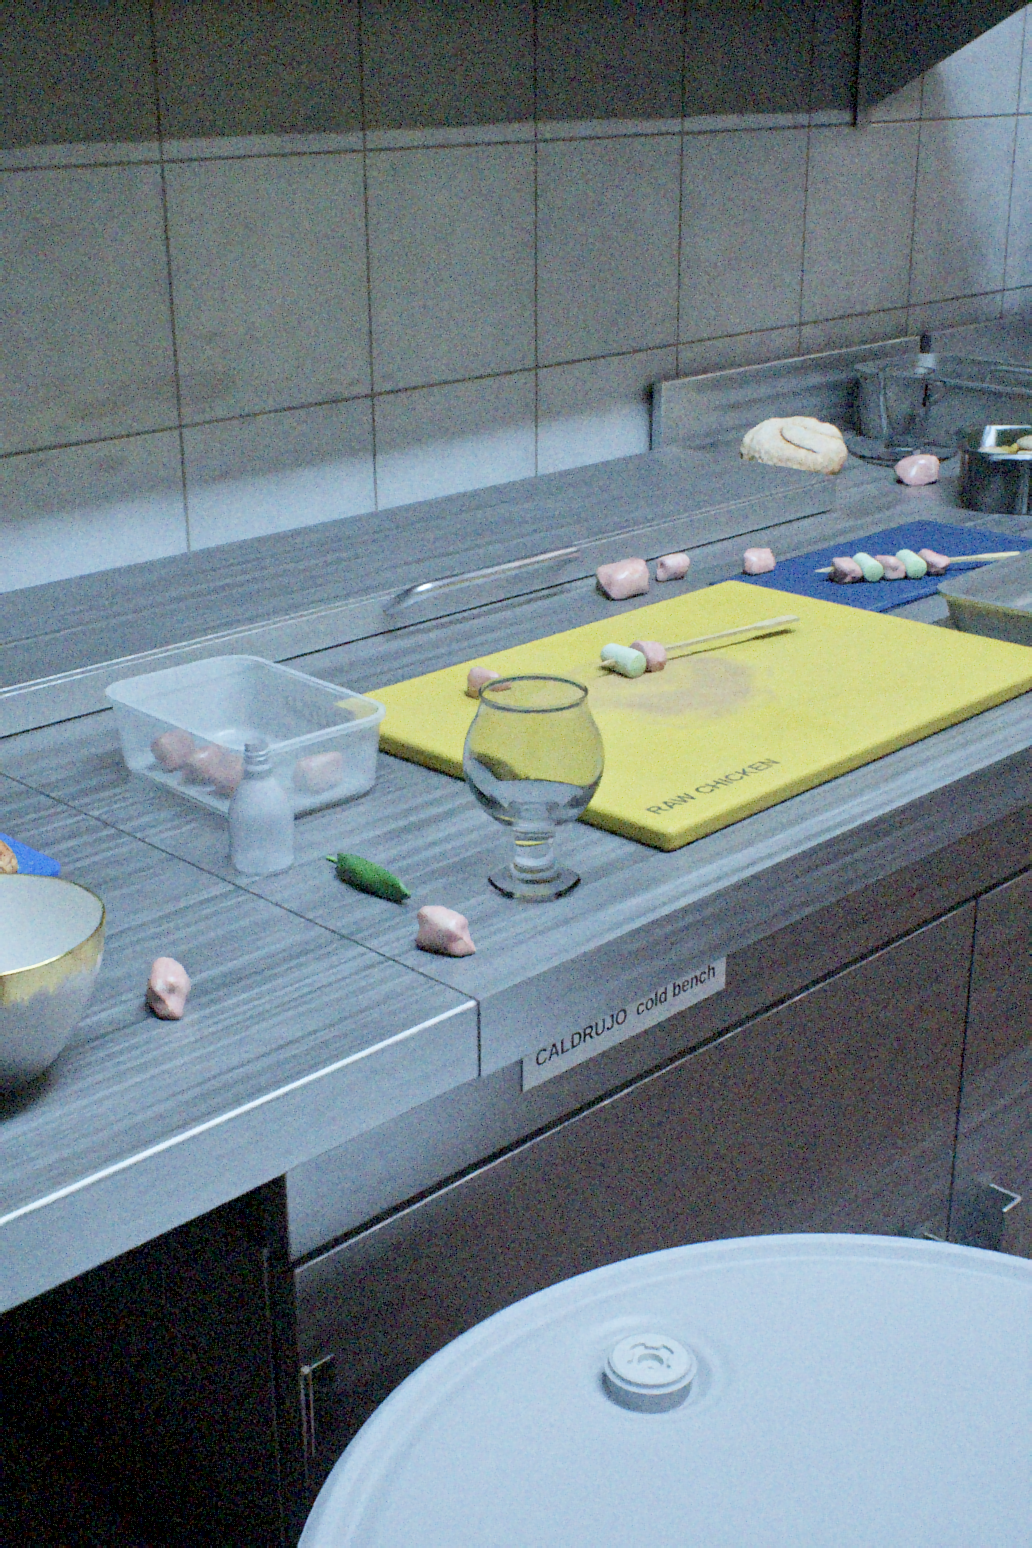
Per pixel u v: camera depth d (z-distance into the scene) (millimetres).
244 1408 941
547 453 1801
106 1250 732
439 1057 841
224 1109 765
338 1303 903
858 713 1169
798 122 1939
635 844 1016
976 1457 789
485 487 1692
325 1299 896
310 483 1607
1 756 1149
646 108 1779
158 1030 827
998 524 1684
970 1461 786
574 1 1681
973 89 2140
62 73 1353
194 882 973
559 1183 1004
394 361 1639
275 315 1538
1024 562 1449
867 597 1455
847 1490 771
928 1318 875
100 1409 1064
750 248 1936
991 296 2271
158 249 1445
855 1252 927
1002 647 1295
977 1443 796
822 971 1137
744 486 1689
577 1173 1013
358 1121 815
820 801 1071
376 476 1657
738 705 1183
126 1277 997
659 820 1010
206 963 887
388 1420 809
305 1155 797
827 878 1030
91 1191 719
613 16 1719
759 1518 757
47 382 1407
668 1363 838
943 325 2215
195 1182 756
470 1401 824
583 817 1040
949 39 1906
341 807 1068
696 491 1671
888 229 2093
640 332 1850
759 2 1852
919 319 2178
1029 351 2323
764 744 1119
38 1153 735
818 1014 1146
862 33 1963
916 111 2075
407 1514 761
